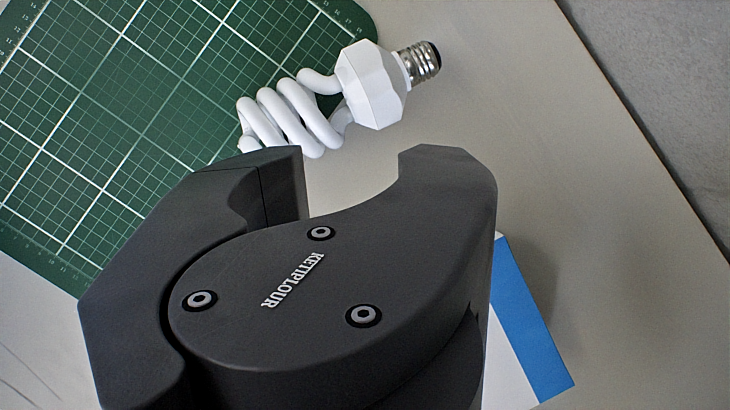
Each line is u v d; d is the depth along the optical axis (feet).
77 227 1.239
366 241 0.324
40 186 1.218
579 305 1.402
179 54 1.205
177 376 0.228
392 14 1.248
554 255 1.375
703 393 1.476
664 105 1.231
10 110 1.188
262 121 1.060
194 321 0.262
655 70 1.171
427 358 0.281
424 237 0.325
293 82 1.085
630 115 1.342
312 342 0.244
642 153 1.357
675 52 1.075
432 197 0.376
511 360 1.174
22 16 1.163
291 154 0.517
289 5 1.212
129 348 0.246
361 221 0.348
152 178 1.239
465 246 0.315
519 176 1.335
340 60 1.114
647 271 1.406
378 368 0.252
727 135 1.112
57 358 1.292
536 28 1.285
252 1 1.203
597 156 1.347
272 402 0.240
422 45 1.127
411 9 1.250
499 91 1.299
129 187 1.237
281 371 0.231
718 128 1.122
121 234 1.251
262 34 1.215
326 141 1.106
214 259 0.313
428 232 0.331
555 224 1.363
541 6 1.278
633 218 1.380
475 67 1.285
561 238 1.370
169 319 0.265
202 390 0.256
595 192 1.360
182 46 1.203
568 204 1.358
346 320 0.256
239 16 1.205
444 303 0.280
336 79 1.096
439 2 1.254
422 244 0.318
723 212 1.327
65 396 1.308
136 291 0.287
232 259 0.312
